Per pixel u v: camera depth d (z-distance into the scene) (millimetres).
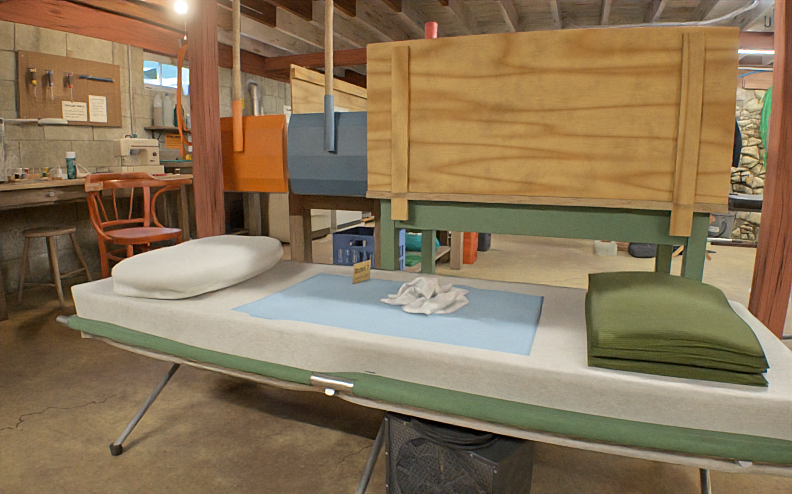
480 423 881
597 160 1376
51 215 3101
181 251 1331
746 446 687
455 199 1534
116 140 3213
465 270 3676
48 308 2571
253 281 1440
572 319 1113
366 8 3918
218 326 1061
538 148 1429
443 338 984
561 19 4184
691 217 1297
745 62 5092
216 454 1320
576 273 3607
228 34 4542
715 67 1218
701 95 1232
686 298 939
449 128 1516
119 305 1182
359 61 4867
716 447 700
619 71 1311
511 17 3873
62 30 3013
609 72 1321
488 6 3987
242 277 1369
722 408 717
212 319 1068
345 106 2982
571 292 1316
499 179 1488
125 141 3235
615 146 1351
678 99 1268
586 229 1450
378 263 2257
